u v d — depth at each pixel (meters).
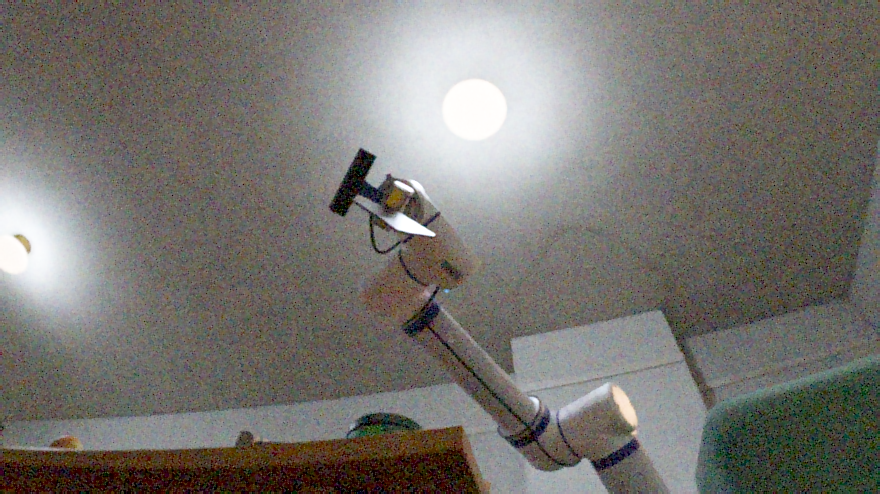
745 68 2.317
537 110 2.500
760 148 2.545
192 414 3.844
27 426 4.131
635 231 2.853
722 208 2.754
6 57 2.310
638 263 2.970
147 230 2.930
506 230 2.872
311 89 2.465
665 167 2.636
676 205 2.755
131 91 2.456
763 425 0.429
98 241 2.985
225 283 3.128
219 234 2.932
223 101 2.497
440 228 1.012
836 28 2.150
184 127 2.572
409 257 1.031
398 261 1.045
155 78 2.422
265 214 2.853
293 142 2.618
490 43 2.330
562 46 2.323
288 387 3.626
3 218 2.906
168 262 3.055
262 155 2.659
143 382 3.707
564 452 1.135
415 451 0.469
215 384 3.656
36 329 3.471
